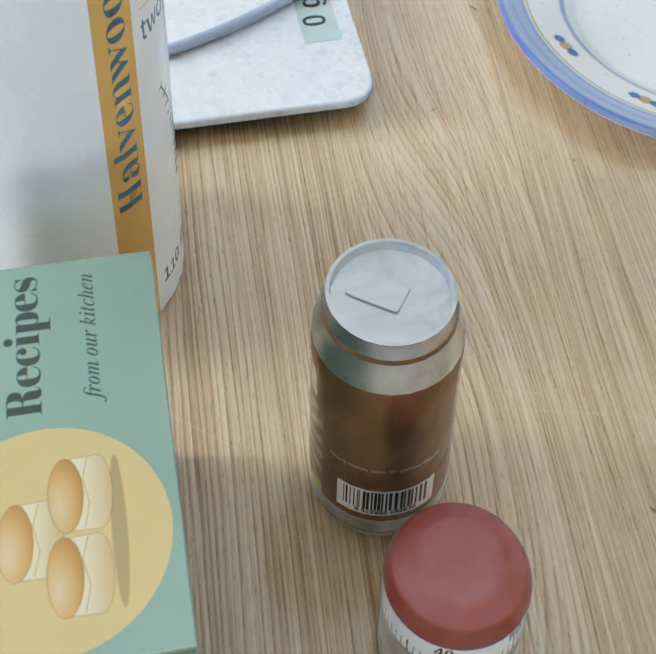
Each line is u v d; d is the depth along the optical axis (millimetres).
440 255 704
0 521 440
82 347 490
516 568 509
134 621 417
